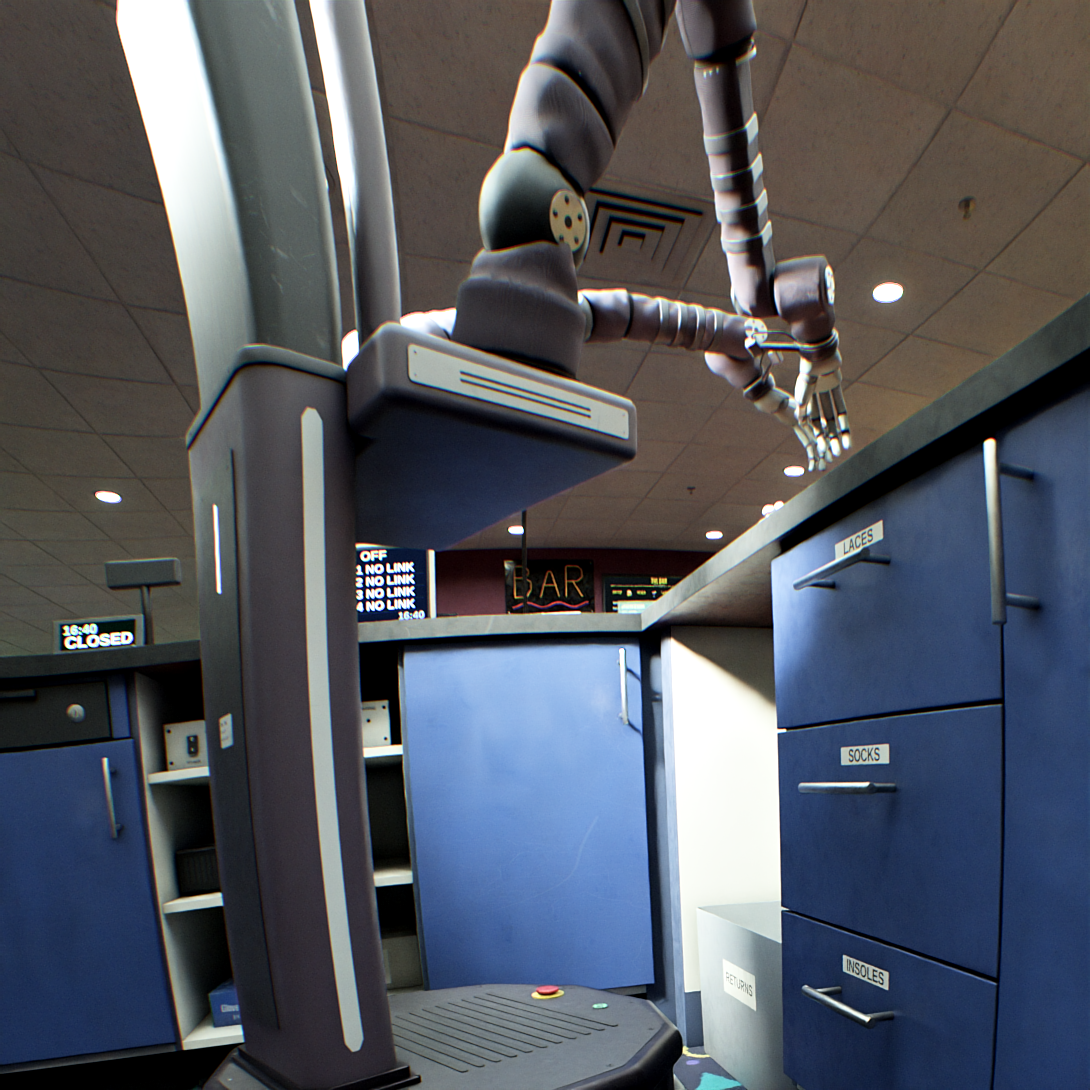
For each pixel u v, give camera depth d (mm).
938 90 2177
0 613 6609
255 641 690
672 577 7771
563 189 666
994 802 715
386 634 1463
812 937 1110
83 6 1973
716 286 3119
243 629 703
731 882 1758
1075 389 519
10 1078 1468
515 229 673
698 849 1716
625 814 1737
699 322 1195
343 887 788
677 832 1694
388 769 2130
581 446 789
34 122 2246
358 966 815
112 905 1414
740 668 1649
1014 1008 729
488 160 2356
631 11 647
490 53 2039
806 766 1059
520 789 1651
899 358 3785
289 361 626
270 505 653
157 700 1475
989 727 704
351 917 801
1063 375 518
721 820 1718
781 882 1183
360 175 722
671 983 1885
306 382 642
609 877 1759
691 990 1787
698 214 2643
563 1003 1185
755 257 906
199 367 725
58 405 3546
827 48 2052
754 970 1438
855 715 923
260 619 683
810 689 1017
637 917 1801
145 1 609
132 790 1378
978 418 606
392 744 2117
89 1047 1455
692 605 1405
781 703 1103
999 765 700
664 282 3043
